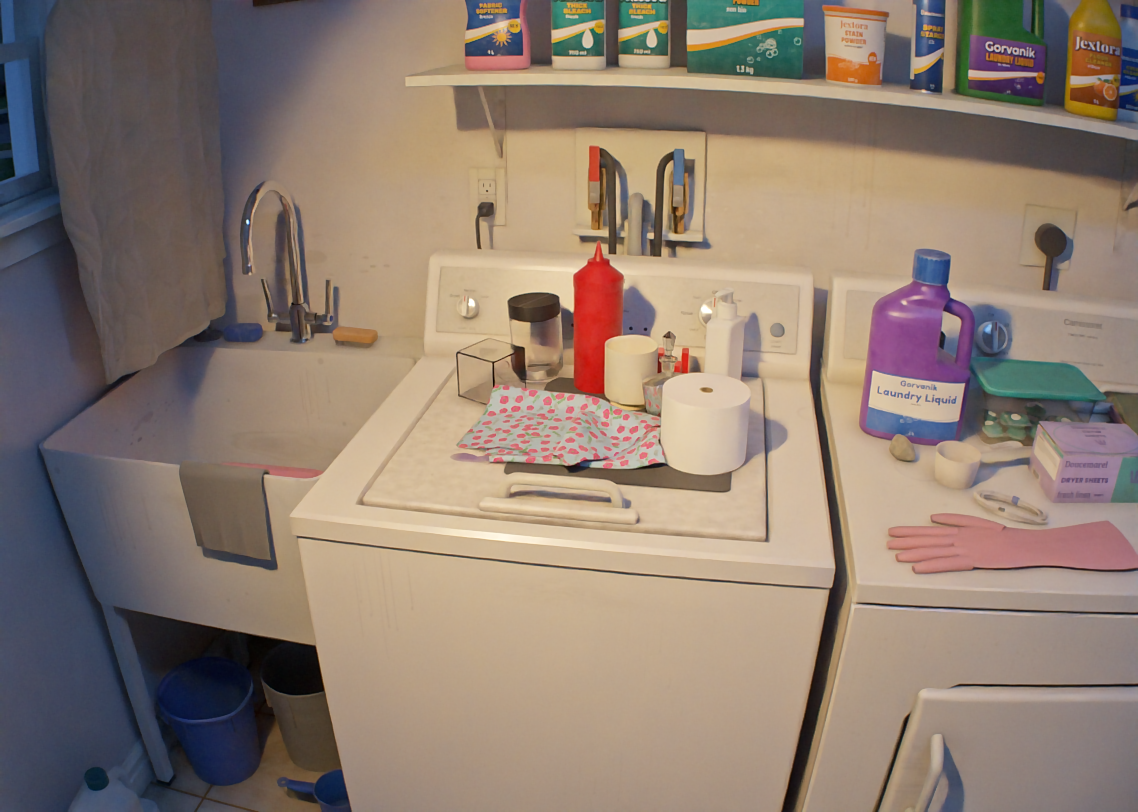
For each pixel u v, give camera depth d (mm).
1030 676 1040
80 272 1404
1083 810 1105
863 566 1058
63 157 1299
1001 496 1173
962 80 1365
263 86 1759
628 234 1666
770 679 1159
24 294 1445
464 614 1208
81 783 1633
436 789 1375
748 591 1109
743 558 1089
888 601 1031
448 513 1195
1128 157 1463
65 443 1559
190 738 1798
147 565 1541
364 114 1749
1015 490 1204
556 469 1274
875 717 1109
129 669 1714
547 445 1320
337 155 1795
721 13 1371
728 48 1394
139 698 1748
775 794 1247
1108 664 1010
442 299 1662
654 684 1198
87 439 1625
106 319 1476
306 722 1860
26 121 1471
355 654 1281
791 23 1356
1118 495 1151
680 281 1584
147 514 1480
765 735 1202
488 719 1284
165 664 1976
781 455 1318
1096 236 1547
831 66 1357
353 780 1408
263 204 1870
